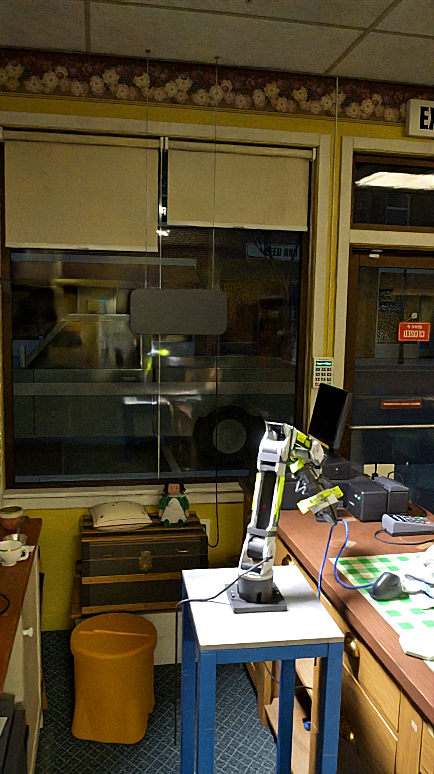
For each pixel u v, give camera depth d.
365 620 1.578
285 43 2.871
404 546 2.088
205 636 1.453
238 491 3.420
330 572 1.870
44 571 3.290
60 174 3.109
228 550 3.466
